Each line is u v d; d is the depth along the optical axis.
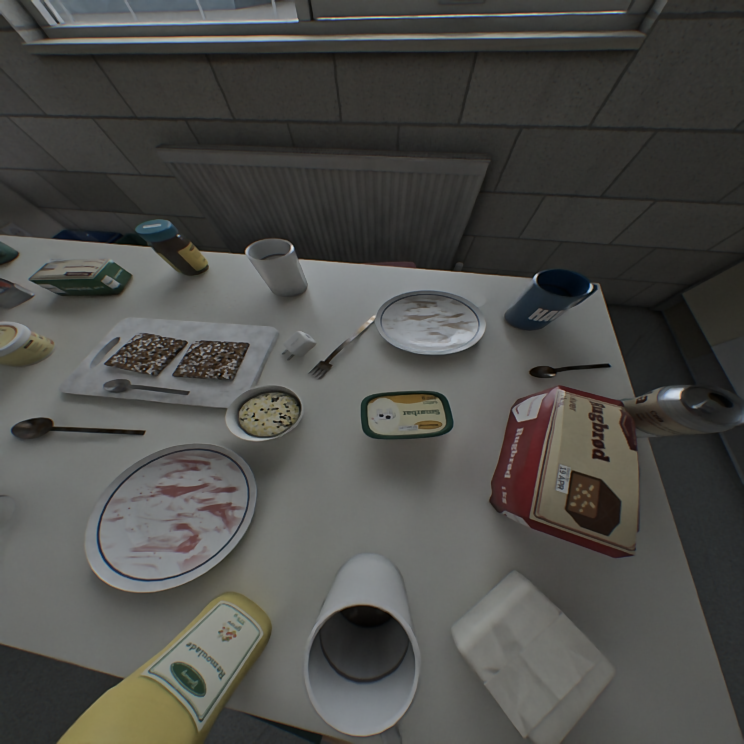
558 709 0.180
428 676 0.211
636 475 0.205
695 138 0.708
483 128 0.757
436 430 0.280
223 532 0.259
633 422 0.246
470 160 0.781
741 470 0.920
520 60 0.623
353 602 0.168
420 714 0.200
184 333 0.404
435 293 0.432
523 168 0.840
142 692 0.139
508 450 0.276
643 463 0.295
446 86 0.685
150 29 0.717
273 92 0.752
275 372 0.373
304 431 0.324
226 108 0.807
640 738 0.192
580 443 0.221
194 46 0.673
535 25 0.613
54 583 0.249
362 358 0.383
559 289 0.369
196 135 0.896
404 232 1.069
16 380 0.376
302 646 0.222
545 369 0.362
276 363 0.381
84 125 0.921
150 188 1.132
